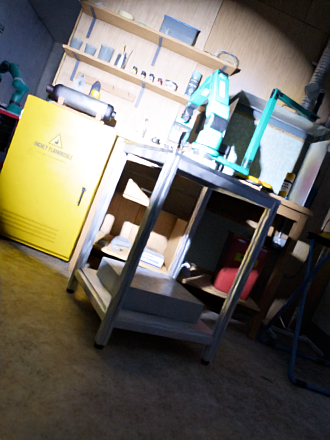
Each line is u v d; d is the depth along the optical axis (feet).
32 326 5.012
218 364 6.256
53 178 7.986
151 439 3.749
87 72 9.231
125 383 4.574
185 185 7.790
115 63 8.791
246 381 6.028
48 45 24.723
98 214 6.530
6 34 18.714
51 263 7.901
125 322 5.197
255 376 6.371
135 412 4.085
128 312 5.447
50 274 7.234
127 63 9.255
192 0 9.145
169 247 9.103
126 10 9.094
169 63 9.308
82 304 6.440
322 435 5.221
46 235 8.122
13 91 22.288
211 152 5.905
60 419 3.510
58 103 7.981
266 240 9.667
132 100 9.310
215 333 5.960
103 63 8.556
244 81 9.458
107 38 9.154
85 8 8.703
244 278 5.893
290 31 9.360
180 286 6.678
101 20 9.078
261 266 8.285
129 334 6.019
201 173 5.082
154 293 5.662
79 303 6.429
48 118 7.826
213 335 6.000
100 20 9.092
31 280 6.556
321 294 10.279
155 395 4.578
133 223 9.791
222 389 5.430
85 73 9.231
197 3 9.160
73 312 5.976
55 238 8.141
